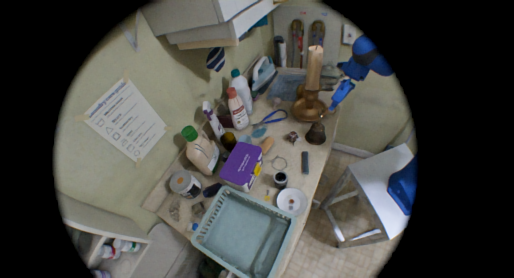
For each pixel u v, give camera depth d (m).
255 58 1.113
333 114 0.807
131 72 0.498
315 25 0.818
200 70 0.750
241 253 0.587
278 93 0.996
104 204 0.558
